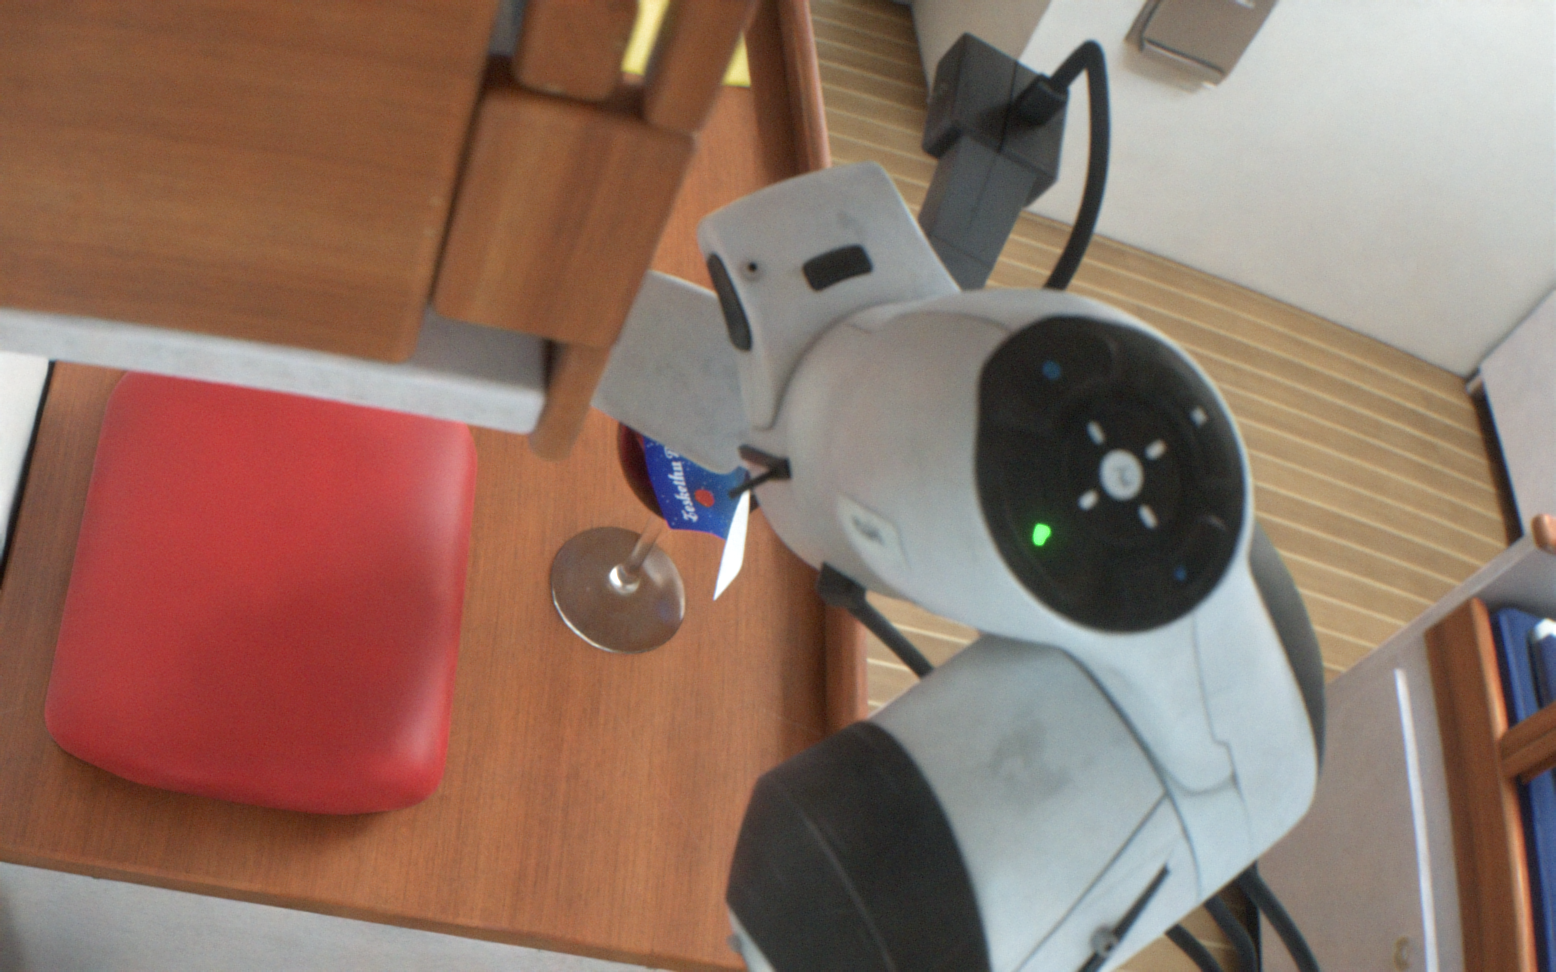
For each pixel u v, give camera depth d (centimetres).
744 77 96.8
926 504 32.3
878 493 34.8
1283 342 203.8
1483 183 165.1
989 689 36.3
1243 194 189.7
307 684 76.1
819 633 83.2
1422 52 150.1
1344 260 192.9
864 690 78.4
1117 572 29.4
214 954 91.2
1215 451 28.5
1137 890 34.4
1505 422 190.6
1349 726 148.3
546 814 79.9
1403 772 136.9
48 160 32.8
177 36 28.6
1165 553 29.5
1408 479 196.0
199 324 37.6
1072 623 30.2
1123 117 185.6
